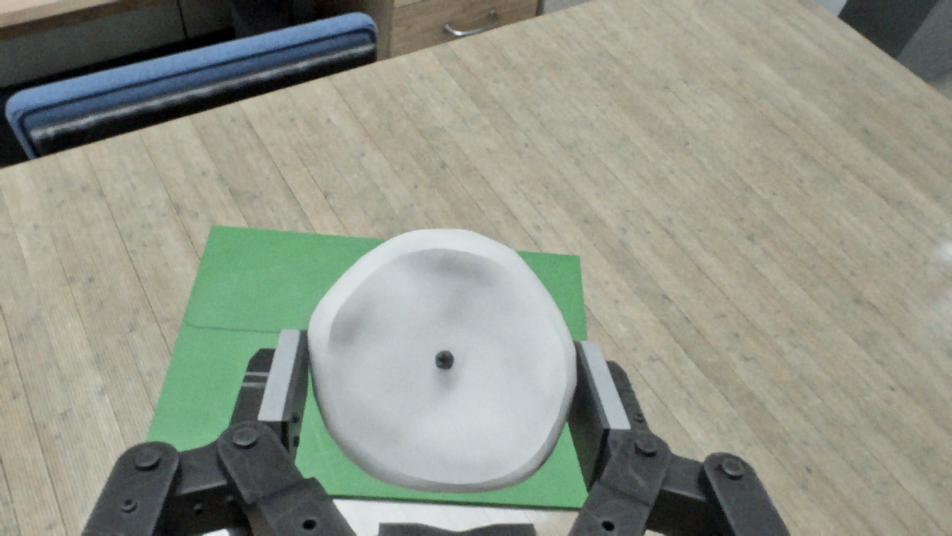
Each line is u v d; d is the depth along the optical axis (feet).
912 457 1.954
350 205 2.256
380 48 5.307
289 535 0.407
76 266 2.004
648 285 2.204
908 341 2.193
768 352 2.107
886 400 2.055
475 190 2.357
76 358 1.840
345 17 2.865
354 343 0.605
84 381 1.806
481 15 5.399
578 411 0.616
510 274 0.616
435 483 0.601
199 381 1.817
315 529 0.412
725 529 0.479
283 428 0.517
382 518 1.690
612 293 2.169
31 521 1.596
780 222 2.435
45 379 1.797
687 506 0.516
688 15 3.132
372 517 1.689
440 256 0.608
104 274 1.999
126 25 6.205
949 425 2.030
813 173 2.606
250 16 5.591
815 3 3.318
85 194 2.159
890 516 1.844
